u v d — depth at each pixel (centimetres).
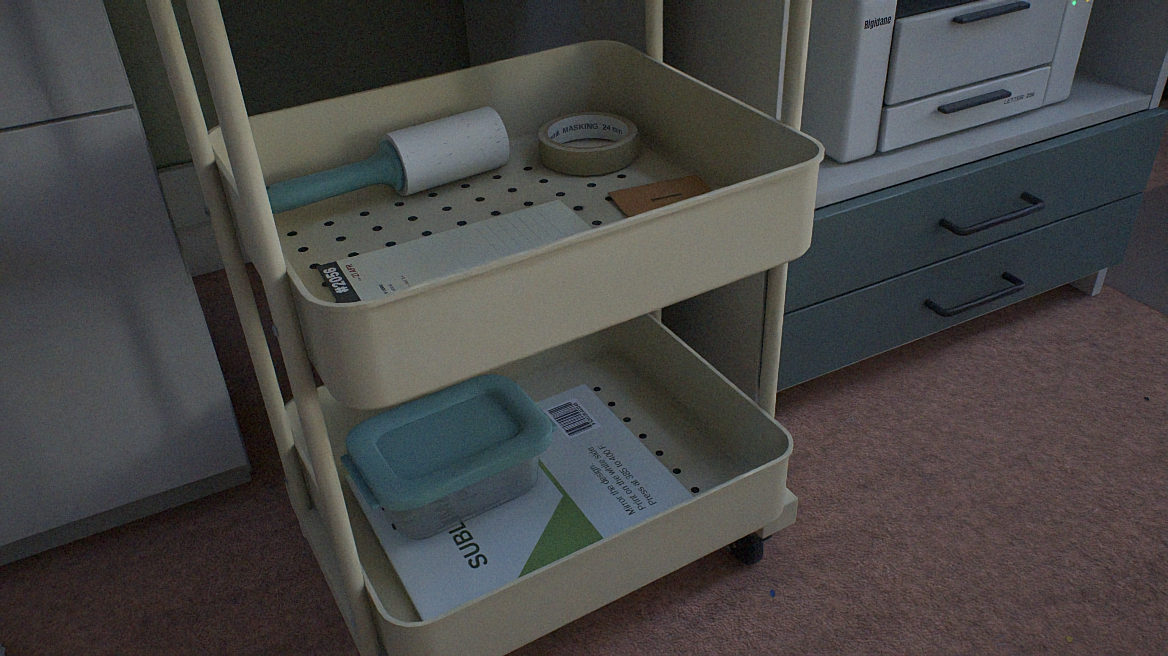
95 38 79.6
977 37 108.4
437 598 85.2
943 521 105.6
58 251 86.5
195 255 152.9
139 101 139.5
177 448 101.7
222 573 103.4
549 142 89.9
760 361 113.7
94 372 93.5
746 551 99.4
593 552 80.6
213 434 102.8
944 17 104.7
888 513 106.8
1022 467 112.0
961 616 95.3
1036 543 102.6
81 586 102.8
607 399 108.9
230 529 108.6
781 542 103.9
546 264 63.5
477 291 61.7
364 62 151.5
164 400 98.3
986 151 114.1
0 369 89.3
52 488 97.5
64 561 105.7
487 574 87.2
